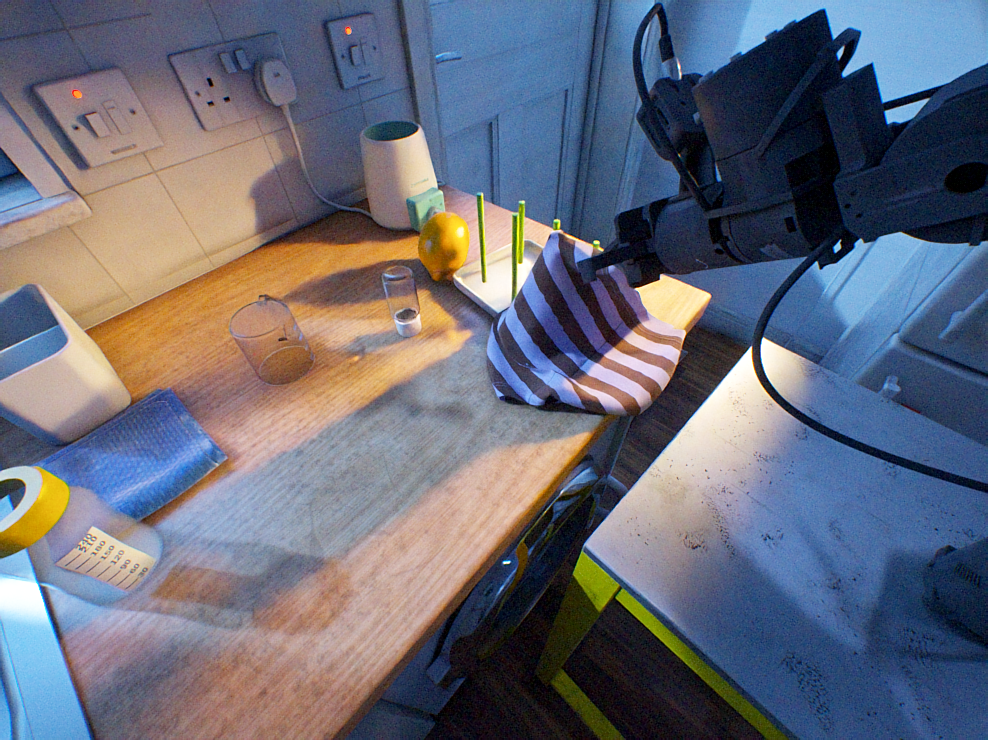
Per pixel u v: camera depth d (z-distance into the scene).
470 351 0.523
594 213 1.727
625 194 1.624
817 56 0.186
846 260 1.336
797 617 0.299
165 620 0.336
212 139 0.576
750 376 0.446
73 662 0.318
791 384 0.438
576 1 1.201
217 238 0.642
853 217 0.198
